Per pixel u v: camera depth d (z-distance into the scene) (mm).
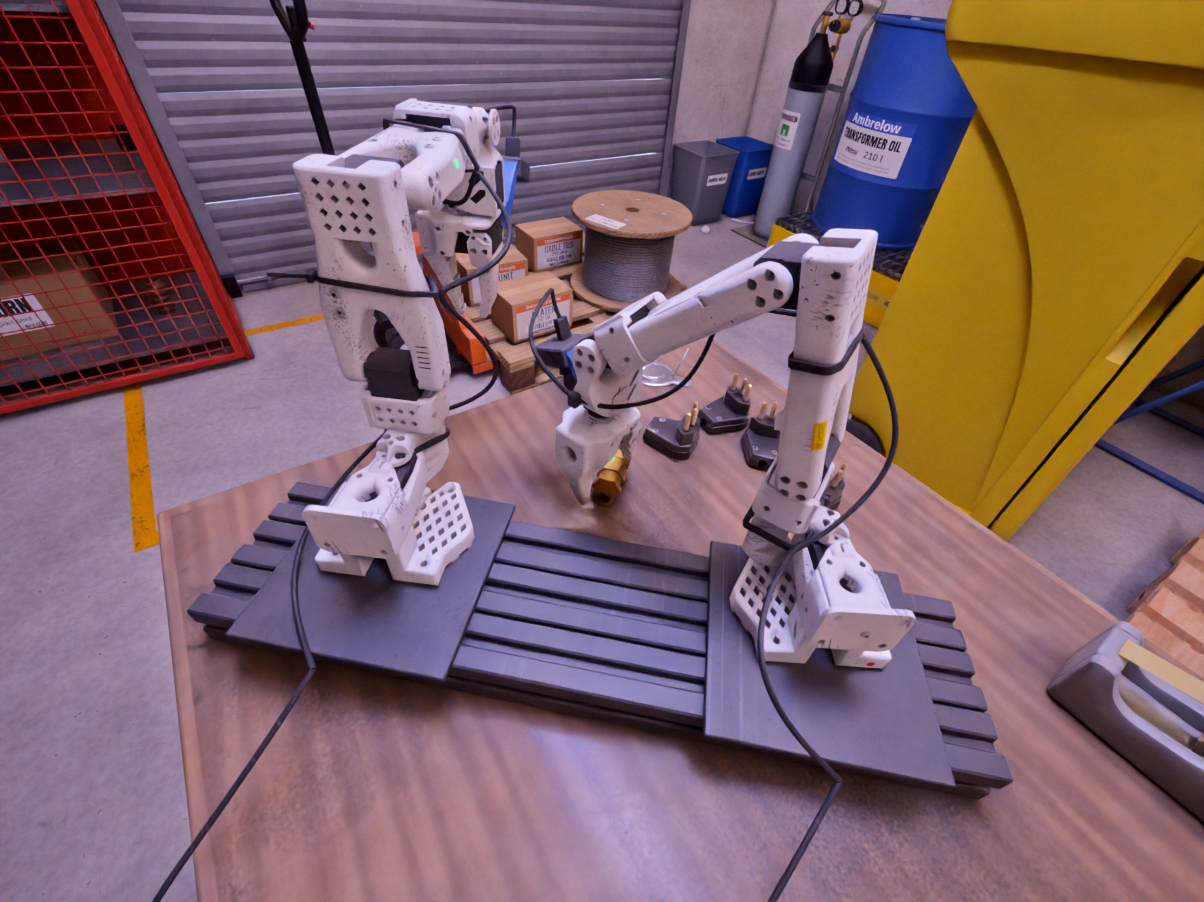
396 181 280
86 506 1469
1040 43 1021
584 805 324
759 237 3338
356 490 344
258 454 1662
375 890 288
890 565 476
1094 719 374
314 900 283
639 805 326
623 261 2121
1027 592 465
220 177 2116
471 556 395
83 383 1848
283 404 1845
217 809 283
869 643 312
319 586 368
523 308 1907
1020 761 361
